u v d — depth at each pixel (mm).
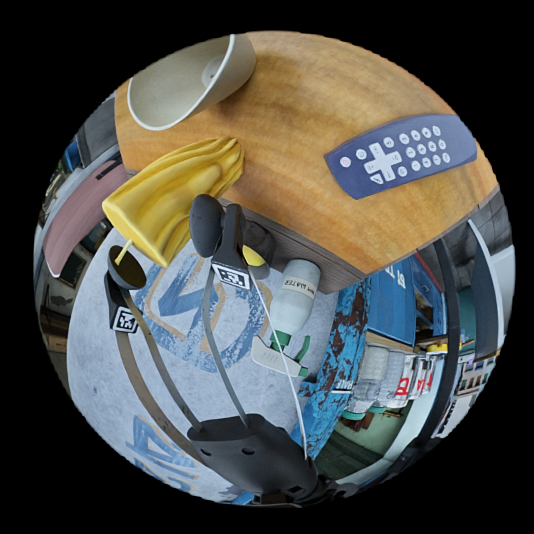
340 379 235
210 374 229
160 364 53
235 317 291
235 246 66
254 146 108
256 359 183
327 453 662
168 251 74
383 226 130
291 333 204
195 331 255
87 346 112
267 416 217
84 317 137
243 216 78
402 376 416
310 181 125
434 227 90
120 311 53
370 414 1059
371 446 549
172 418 148
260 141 102
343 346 269
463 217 54
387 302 463
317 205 147
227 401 213
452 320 146
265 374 261
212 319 274
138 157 128
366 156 69
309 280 226
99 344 141
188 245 315
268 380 257
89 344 120
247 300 313
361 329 293
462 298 652
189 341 243
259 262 222
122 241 253
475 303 312
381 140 52
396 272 563
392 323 435
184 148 74
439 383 427
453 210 59
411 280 609
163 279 268
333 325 342
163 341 221
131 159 130
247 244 185
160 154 126
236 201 182
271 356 187
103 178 282
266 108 70
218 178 92
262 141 102
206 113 76
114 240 243
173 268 285
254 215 199
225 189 113
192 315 265
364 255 180
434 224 88
